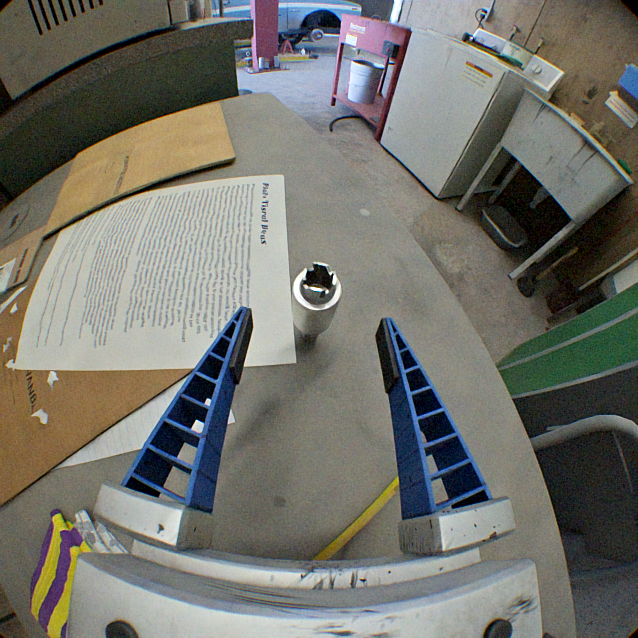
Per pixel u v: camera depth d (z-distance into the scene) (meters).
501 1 0.474
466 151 1.003
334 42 3.822
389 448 0.158
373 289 0.204
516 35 0.597
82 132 0.272
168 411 0.066
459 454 0.066
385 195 1.334
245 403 0.163
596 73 0.375
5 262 0.179
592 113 0.549
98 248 0.190
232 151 0.254
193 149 0.259
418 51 0.823
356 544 0.131
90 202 0.214
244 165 0.256
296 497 0.142
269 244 0.211
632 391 0.199
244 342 0.099
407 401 0.079
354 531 0.129
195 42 0.244
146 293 0.181
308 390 0.170
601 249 0.883
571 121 0.651
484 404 0.174
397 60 0.997
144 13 0.153
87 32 0.125
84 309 0.170
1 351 0.140
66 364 0.150
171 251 0.200
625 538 0.118
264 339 0.179
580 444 0.230
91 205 0.211
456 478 0.066
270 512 0.136
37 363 0.145
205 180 0.242
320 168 0.261
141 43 0.197
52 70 0.139
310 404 0.166
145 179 0.229
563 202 0.717
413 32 0.752
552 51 0.499
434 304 0.204
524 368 0.621
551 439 0.245
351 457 0.155
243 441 0.153
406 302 0.202
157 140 0.270
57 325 0.161
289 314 0.188
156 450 0.057
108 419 0.141
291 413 0.163
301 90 1.970
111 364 0.156
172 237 0.206
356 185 0.254
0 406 0.120
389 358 0.096
